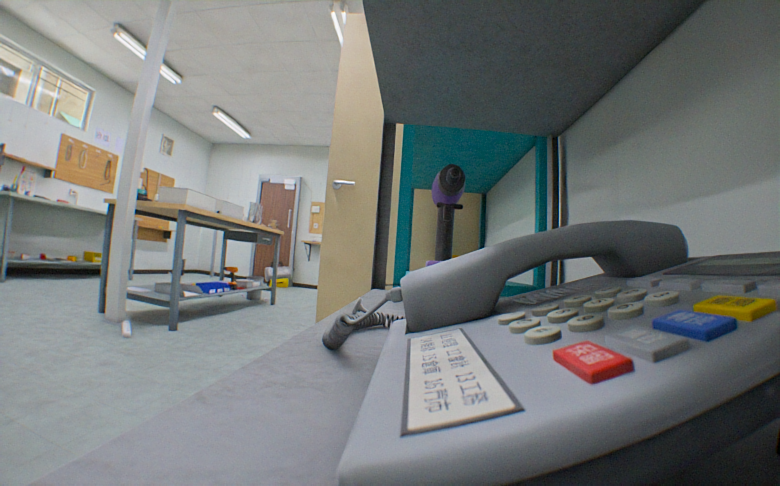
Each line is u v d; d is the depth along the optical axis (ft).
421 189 6.293
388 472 0.198
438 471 0.195
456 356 0.398
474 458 0.196
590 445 0.189
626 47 1.507
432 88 2.246
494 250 0.645
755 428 0.186
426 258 6.157
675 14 1.202
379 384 0.357
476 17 1.510
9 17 8.030
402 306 1.761
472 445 0.202
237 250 22.237
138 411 3.368
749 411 0.187
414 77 2.127
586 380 0.241
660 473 0.189
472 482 0.192
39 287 8.314
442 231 1.968
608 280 0.658
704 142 1.170
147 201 7.366
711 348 0.216
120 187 7.002
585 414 0.200
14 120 8.948
